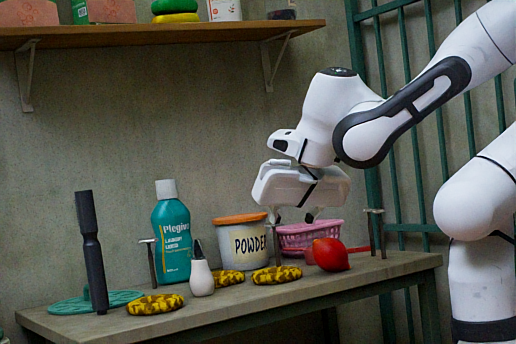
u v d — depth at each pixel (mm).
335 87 1348
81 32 1530
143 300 1439
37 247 1662
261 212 1831
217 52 1879
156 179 1803
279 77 1973
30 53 1544
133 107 1770
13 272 1637
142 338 1300
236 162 1913
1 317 1626
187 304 1440
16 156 1635
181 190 1836
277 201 1454
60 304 1606
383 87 1940
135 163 1775
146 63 1784
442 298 1938
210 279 1501
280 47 1973
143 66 1780
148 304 1376
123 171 1760
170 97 1817
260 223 1770
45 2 1570
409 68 1861
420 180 1887
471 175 1199
